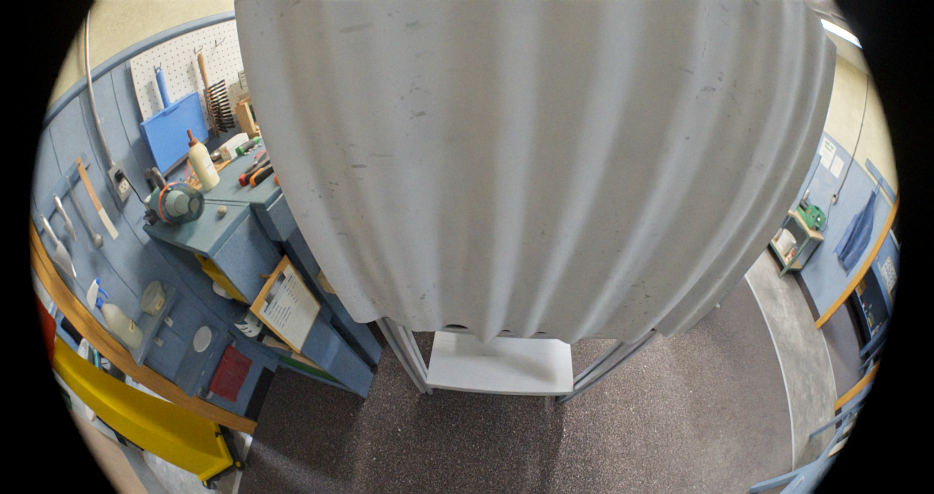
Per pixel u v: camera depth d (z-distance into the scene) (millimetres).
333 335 761
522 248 294
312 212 280
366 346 1000
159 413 338
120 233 295
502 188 230
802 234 1180
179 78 403
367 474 731
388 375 1089
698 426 729
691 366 989
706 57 123
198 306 623
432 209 272
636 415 872
